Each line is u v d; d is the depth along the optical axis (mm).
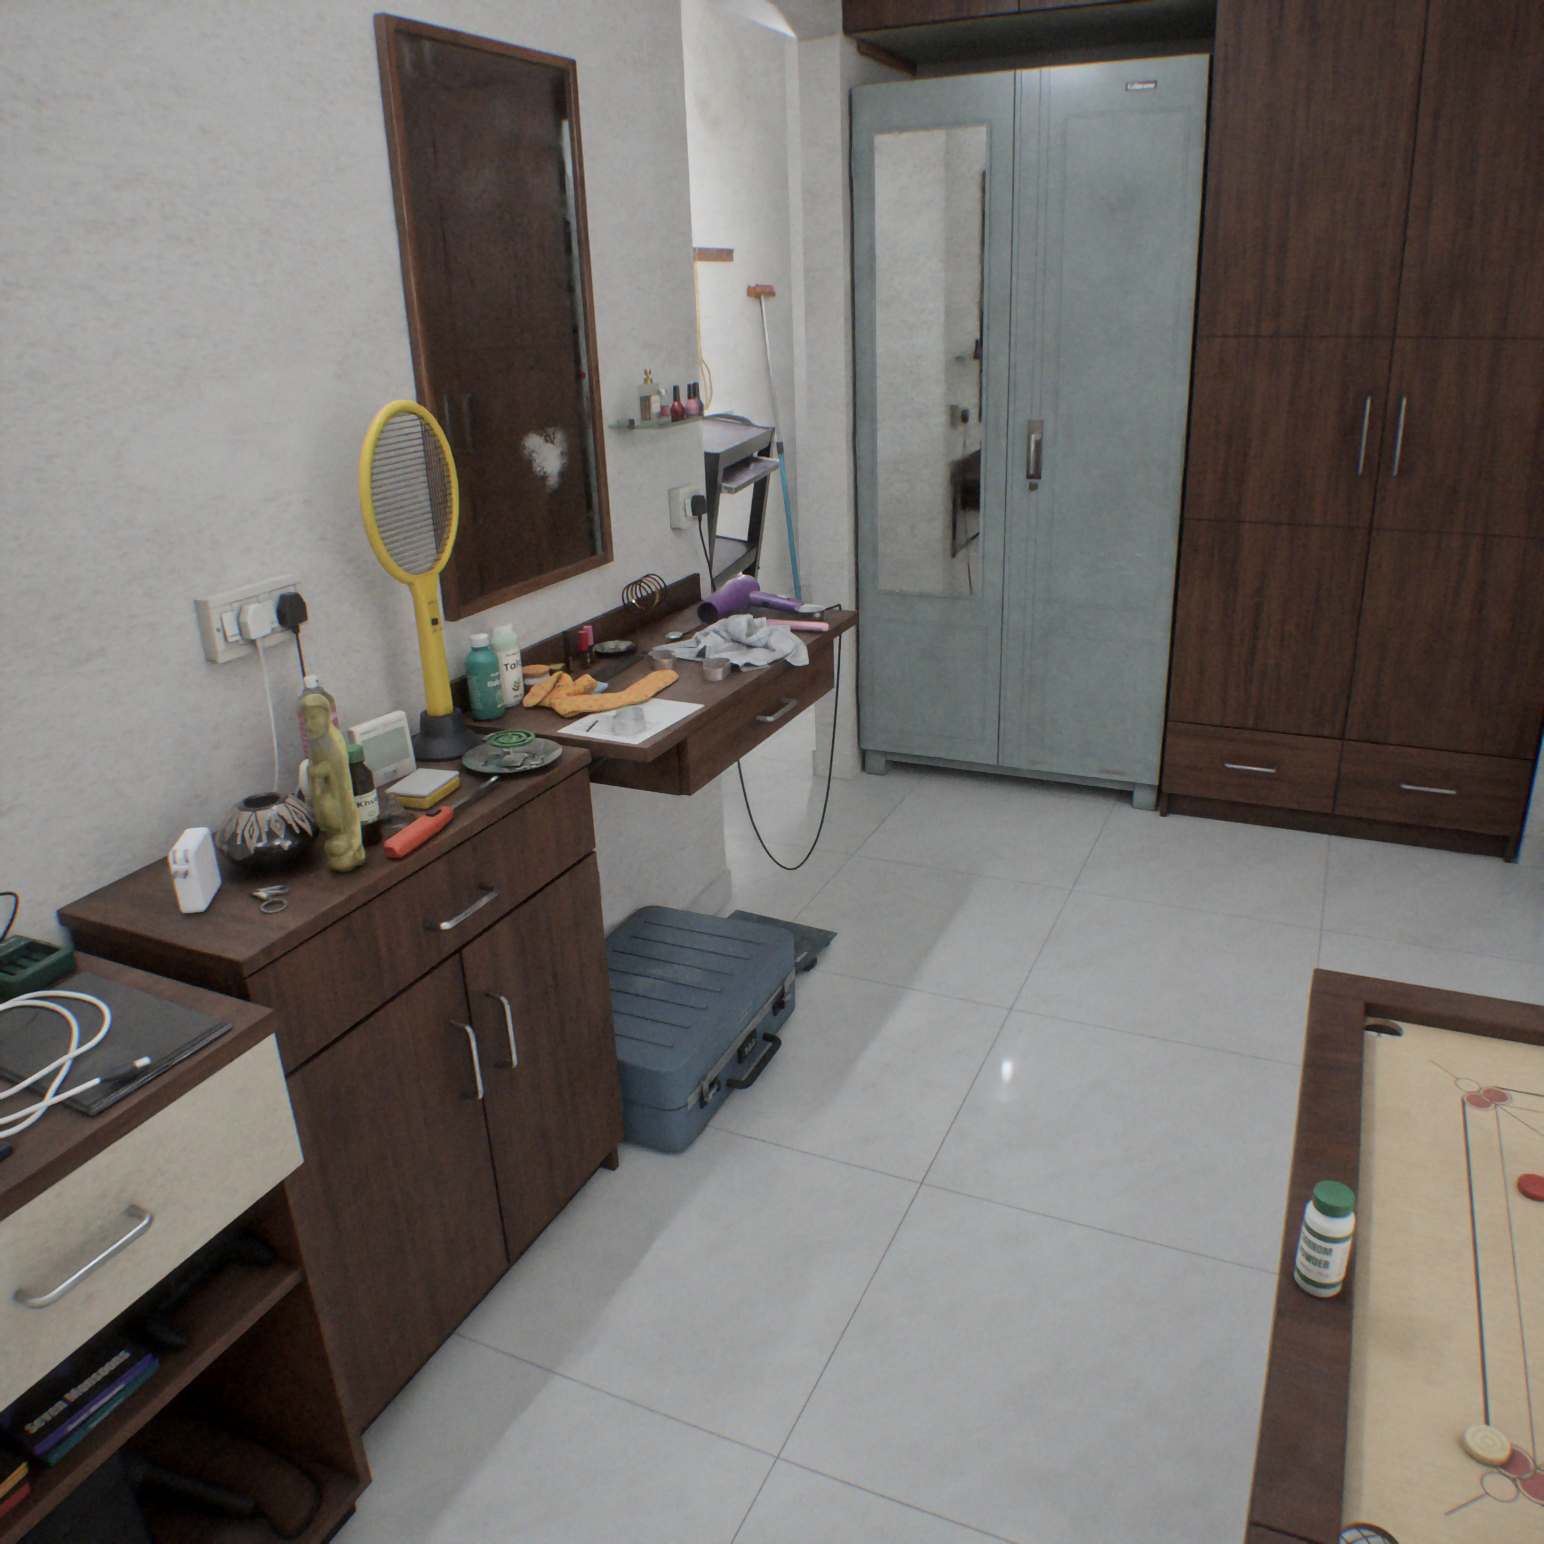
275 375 1632
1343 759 3229
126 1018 1218
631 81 2297
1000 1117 2271
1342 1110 1215
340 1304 1513
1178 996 2632
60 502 1372
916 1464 1589
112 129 1361
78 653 1419
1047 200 3081
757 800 3747
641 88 2331
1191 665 3317
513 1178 1840
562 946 1888
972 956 2827
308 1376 1446
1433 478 2908
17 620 1344
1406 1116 1233
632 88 2303
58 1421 1129
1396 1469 856
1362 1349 960
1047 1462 1582
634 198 2361
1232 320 2979
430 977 1604
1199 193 2928
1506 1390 912
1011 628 3520
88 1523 1170
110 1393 1170
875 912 3046
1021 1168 2135
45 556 1365
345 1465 1488
